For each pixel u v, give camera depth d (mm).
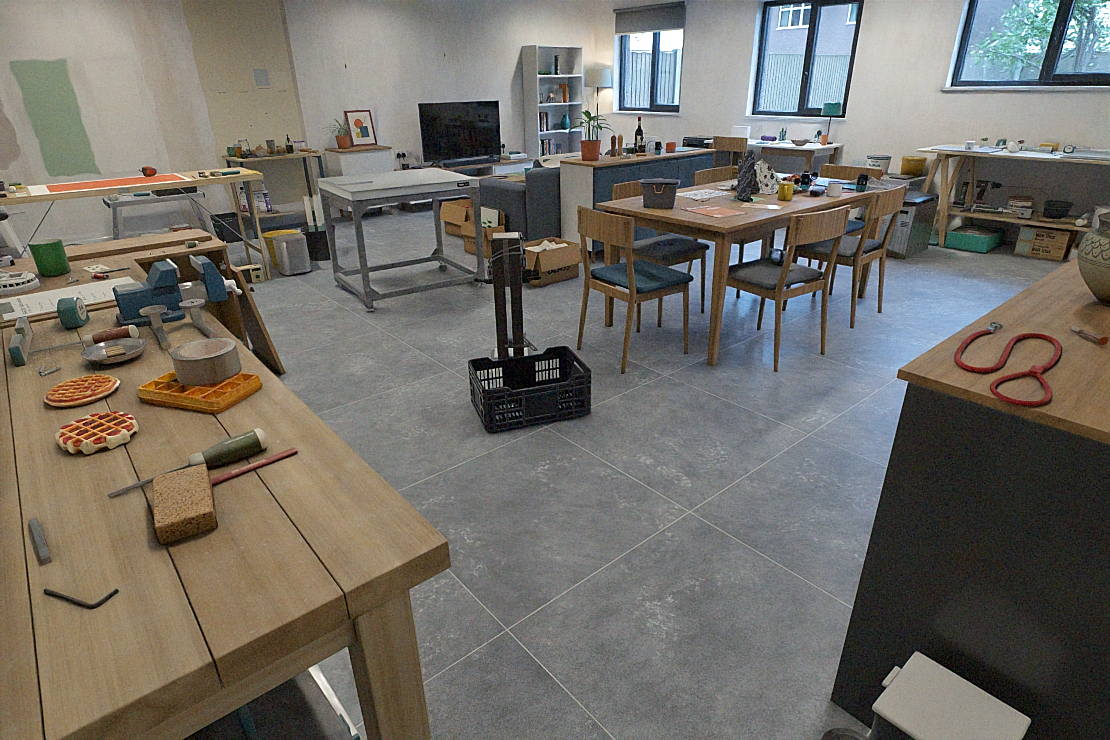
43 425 1017
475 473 2457
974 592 1192
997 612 1170
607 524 2163
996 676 1205
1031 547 1093
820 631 1733
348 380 3244
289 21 6316
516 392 2680
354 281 4864
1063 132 5224
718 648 1686
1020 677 1171
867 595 1375
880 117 6262
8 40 5070
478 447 2631
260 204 6360
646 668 1633
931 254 5325
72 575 703
